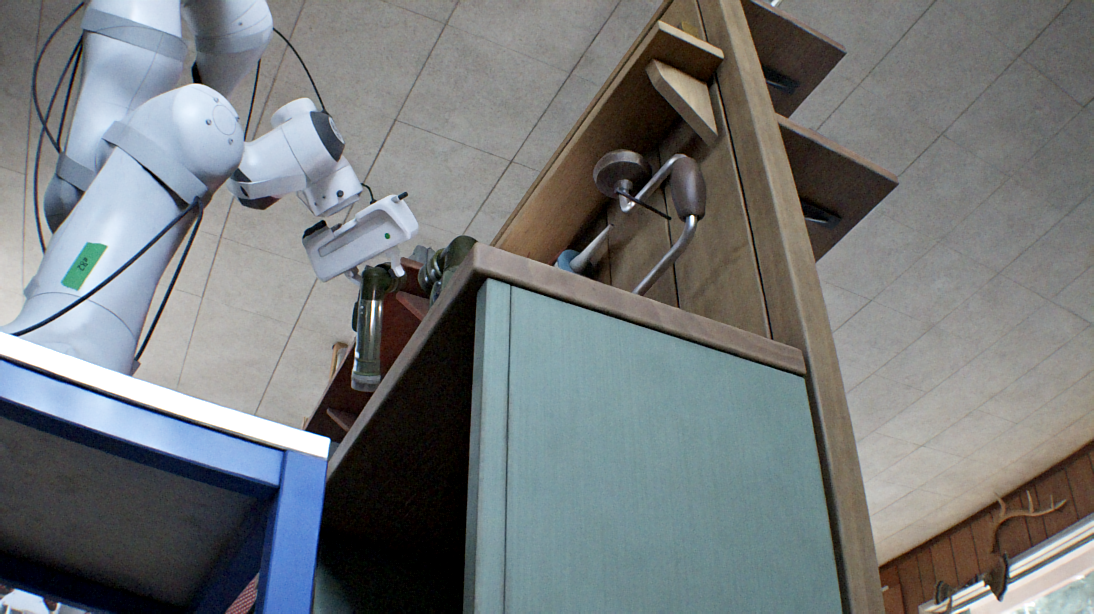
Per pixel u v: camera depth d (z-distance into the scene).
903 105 2.149
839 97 2.139
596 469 0.591
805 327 0.783
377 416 0.799
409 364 0.735
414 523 0.984
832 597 0.619
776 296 0.833
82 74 0.810
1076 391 3.271
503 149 2.298
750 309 0.867
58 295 0.653
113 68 0.800
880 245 2.573
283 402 3.272
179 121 0.736
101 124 0.805
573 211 1.255
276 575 0.469
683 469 0.626
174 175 0.738
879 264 2.642
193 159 0.744
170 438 0.483
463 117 2.213
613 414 0.625
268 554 0.481
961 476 3.832
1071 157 2.257
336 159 1.298
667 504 0.601
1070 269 2.651
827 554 0.642
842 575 0.638
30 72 2.039
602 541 0.559
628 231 1.172
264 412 3.334
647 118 1.122
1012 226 2.494
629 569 0.555
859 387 3.190
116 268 0.693
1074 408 3.383
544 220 1.270
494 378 0.595
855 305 2.803
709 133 1.017
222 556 0.644
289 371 3.105
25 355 0.457
